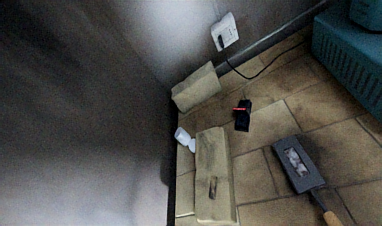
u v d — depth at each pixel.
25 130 0.249
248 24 0.569
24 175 0.233
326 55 0.393
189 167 0.533
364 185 0.282
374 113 0.304
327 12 0.374
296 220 0.311
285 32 0.574
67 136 0.302
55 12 0.358
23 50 0.279
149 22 0.547
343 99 0.368
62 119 0.303
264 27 0.580
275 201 0.347
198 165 0.442
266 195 0.362
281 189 0.351
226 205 0.345
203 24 0.561
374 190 0.273
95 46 0.437
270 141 0.419
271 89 0.498
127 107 0.481
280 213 0.331
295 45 0.529
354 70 0.318
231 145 0.481
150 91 0.633
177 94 0.613
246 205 0.376
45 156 0.262
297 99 0.433
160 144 0.583
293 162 0.344
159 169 0.532
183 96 0.622
